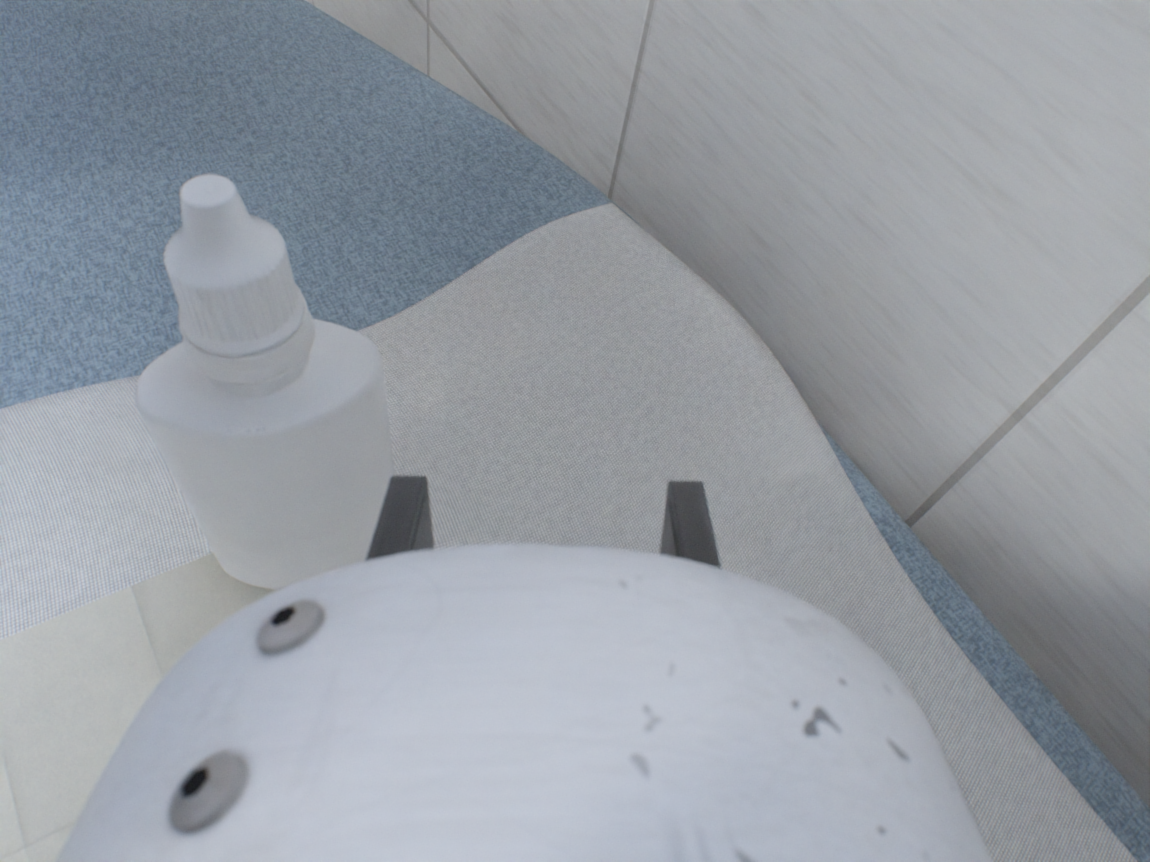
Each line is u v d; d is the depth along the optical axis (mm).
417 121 293
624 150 351
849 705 58
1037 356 218
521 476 212
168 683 63
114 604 177
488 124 298
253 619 63
